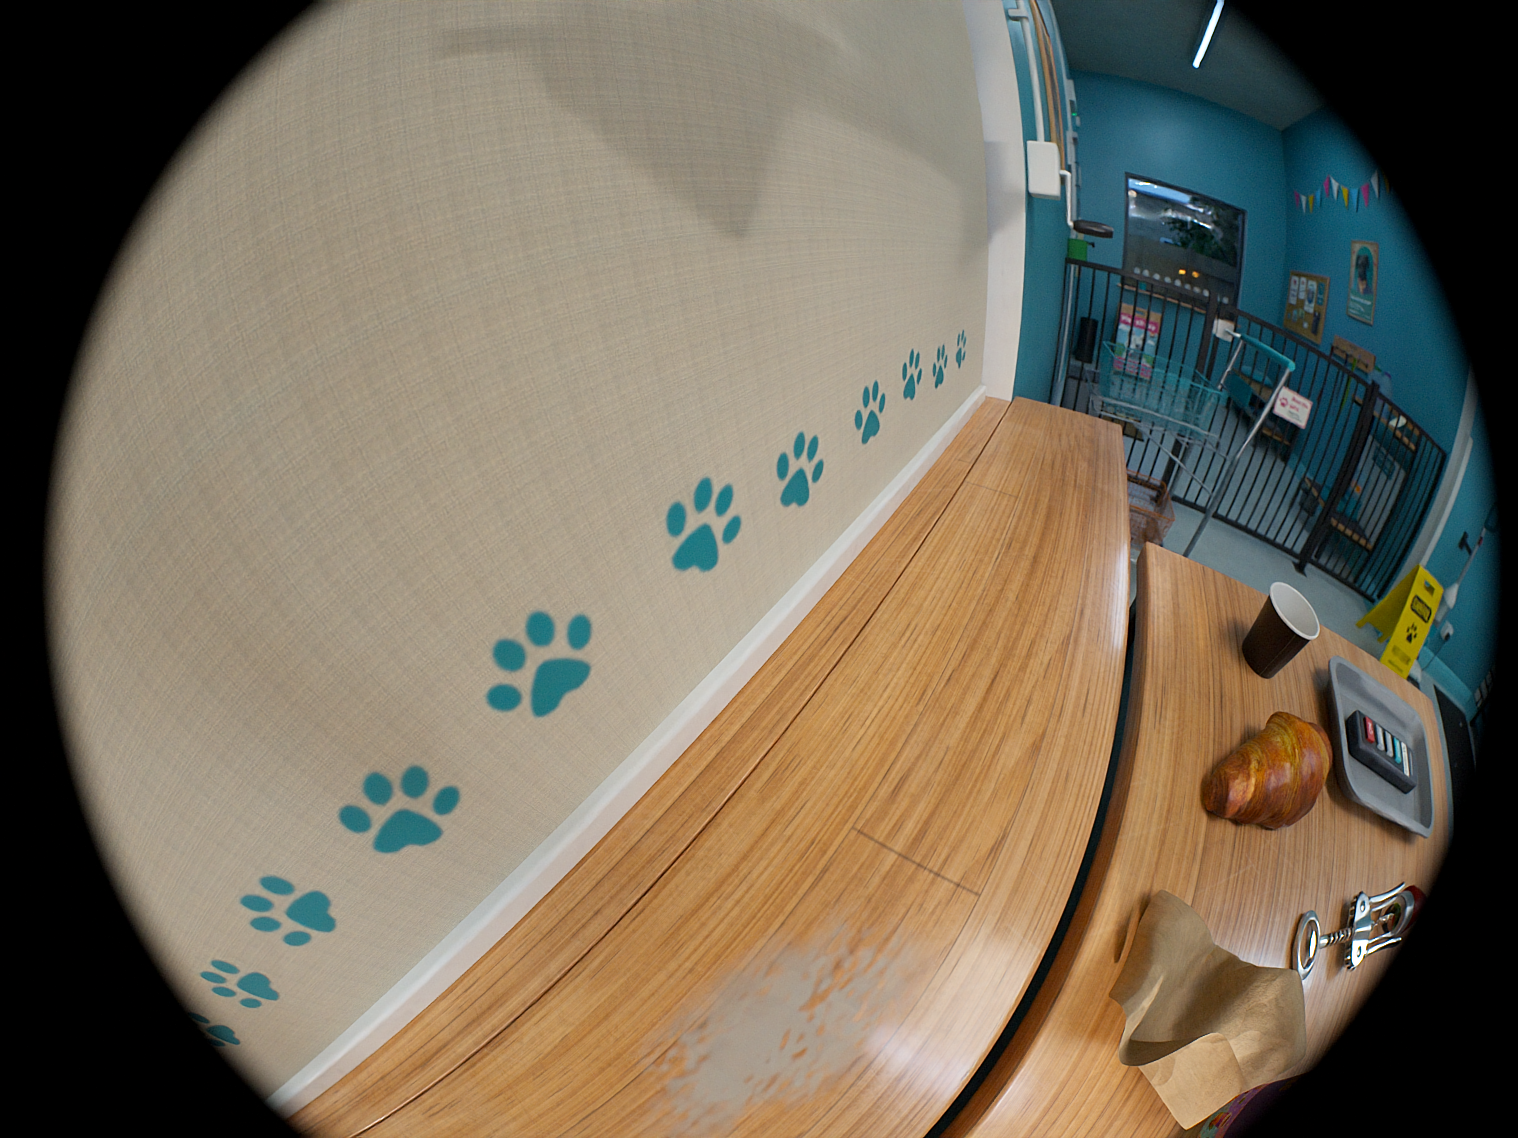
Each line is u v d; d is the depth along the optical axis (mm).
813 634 311
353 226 52
